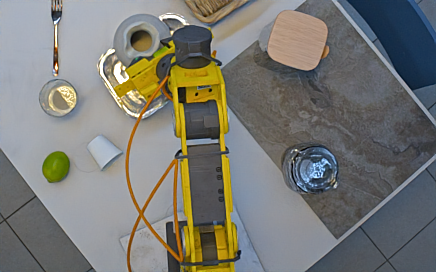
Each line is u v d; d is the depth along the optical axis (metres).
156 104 1.391
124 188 1.412
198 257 1.000
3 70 1.457
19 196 2.124
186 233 0.958
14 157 1.424
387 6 1.472
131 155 1.424
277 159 1.417
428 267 2.073
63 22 1.474
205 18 1.401
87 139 1.430
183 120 0.967
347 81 1.445
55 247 2.095
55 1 1.477
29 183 1.414
